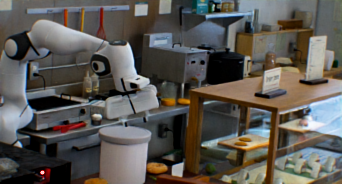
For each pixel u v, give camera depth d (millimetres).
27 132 4533
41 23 3131
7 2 4964
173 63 5805
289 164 4014
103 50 2956
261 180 3543
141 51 6134
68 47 3087
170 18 6371
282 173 3845
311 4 8357
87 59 5646
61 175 2402
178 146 6646
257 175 3781
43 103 4780
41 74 5301
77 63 5532
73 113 4747
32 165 2374
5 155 2461
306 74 3763
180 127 6745
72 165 4656
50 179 2368
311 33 8114
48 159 2447
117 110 2971
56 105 4741
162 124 6487
